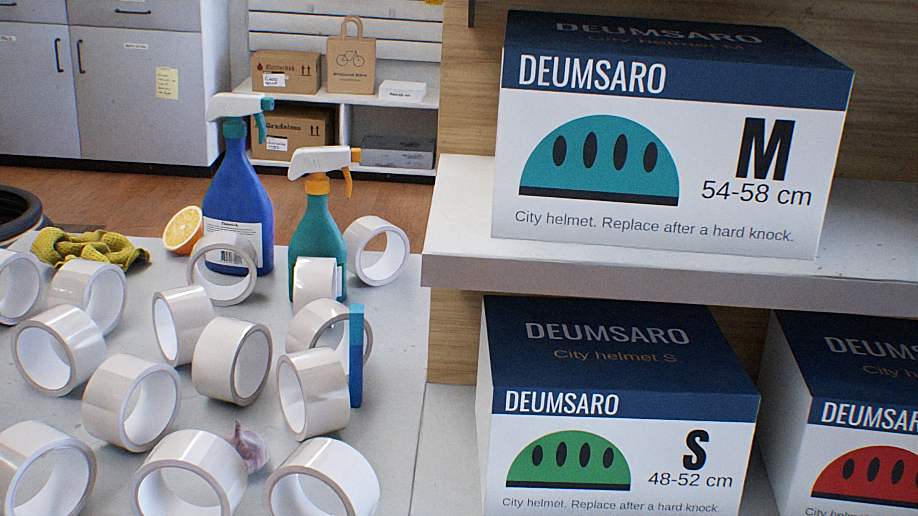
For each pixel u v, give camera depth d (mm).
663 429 893
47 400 1078
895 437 892
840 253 828
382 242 3974
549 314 1018
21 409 1058
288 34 4737
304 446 867
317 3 4666
